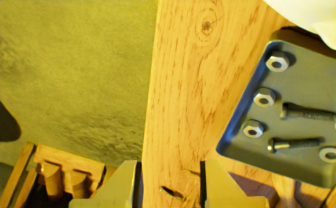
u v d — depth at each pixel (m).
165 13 0.496
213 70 0.536
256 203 0.191
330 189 0.636
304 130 0.563
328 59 0.483
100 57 1.984
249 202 0.192
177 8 0.488
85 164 2.525
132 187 0.211
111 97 2.142
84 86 2.134
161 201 0.753
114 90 2.105
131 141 2.333
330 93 0.513
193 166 0.668
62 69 2.090
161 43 0.526
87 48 1.966
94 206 0.193
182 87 0.565
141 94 2.083
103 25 1.859
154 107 0.601
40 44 2.013
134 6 1.760
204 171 0.223
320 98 0.522
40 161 2.530
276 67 0.495
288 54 0.491
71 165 2.525
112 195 0.205
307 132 0.564
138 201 0.211
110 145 2.395
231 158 0.597
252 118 0.569
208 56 0.523
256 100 0.533
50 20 1.904
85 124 2.326
